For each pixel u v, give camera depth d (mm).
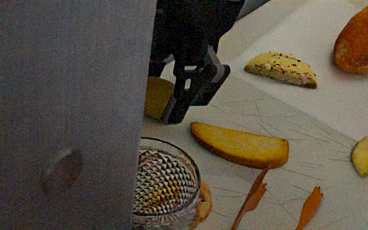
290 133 977
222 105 997
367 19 1090
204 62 918
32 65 280
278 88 1040
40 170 311
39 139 302
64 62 294
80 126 321
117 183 365
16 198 306
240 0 877
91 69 310
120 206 377
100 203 360
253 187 850
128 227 393
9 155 291
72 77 302
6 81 272
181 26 914
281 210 875
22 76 278
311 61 1095
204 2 863
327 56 1109
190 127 957
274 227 853
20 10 262
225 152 915
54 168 311
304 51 1110
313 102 1029
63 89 301
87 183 344
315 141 972
